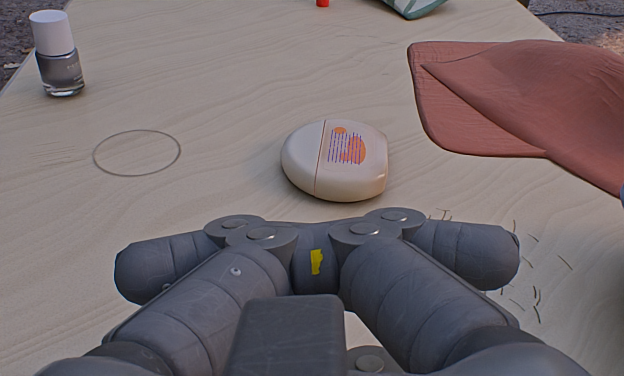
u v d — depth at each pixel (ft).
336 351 0.202
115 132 1.301
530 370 0.252
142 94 1.460
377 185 1.134
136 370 0.273
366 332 0.885
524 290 0.990
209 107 1.434
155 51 1.683
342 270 0.460
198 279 0.407
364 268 0.432
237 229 0.510
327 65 1.708
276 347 0.205
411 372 0.354
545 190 1.250
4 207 1.058
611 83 1.421
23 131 1.273
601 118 1.412
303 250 0.480
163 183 1.158
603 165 1.332
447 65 1.752
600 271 1.047
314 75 1.643
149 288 0.482
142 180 1.160
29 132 1.272
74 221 1.042
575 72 1.479
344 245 0.466
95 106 1.390
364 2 2.225
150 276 0.481
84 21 1.826
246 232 0.501
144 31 1.800
